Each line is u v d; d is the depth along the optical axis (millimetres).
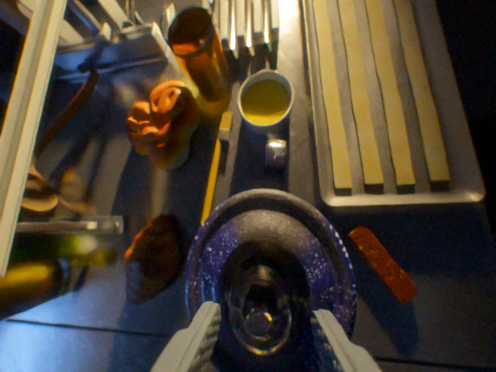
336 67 284
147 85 352
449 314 207
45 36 226
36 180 327
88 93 349
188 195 293
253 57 320
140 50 339
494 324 198
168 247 249
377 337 215
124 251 295
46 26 245
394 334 212
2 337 307
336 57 287
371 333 217
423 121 243
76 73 380
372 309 221
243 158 288
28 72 232
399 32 273
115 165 330
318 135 263
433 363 204
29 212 284
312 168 265
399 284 209
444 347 202
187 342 65
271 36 308
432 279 216
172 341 66
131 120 288
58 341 287
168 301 267
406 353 207
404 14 276
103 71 374
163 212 296
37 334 296
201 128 312
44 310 302
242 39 313
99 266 298
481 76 1025
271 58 313
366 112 259
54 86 400
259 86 281
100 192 325
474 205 222
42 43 239
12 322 309
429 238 224
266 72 268
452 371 198
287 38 314
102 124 354
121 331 275
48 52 228
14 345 300
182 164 299
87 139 354
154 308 269
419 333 209
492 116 895
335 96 271
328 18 302
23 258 311
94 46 333
